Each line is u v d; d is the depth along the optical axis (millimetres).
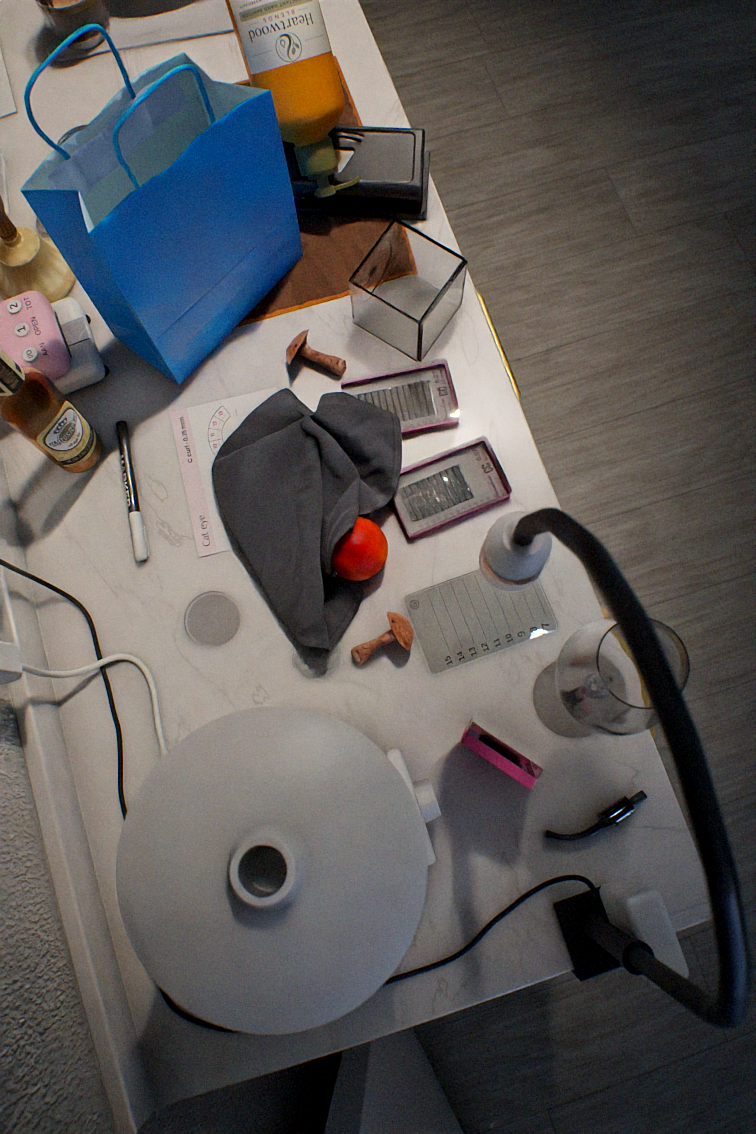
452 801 735
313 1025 459
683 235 1895
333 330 850
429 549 792
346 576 757
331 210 873
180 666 768
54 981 614
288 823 475
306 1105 1260
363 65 931
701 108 1983
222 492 785
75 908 661
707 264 1876
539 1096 1469
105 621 779
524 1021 1502
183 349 805
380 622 775
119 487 812
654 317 1845
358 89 923
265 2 721
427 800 680
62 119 920
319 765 485
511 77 2010
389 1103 945
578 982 1517
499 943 706
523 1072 1480
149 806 483
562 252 1888
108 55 942
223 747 489
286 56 744
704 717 1631
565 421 1787
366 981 461
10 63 943
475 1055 1489
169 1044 689
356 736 496
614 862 720
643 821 728
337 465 778
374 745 496
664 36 2039
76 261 724
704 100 1989
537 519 449
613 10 2062
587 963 694
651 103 1987
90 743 752
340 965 459
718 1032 1489
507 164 1948
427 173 878
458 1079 1479
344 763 486
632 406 1793
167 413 830
